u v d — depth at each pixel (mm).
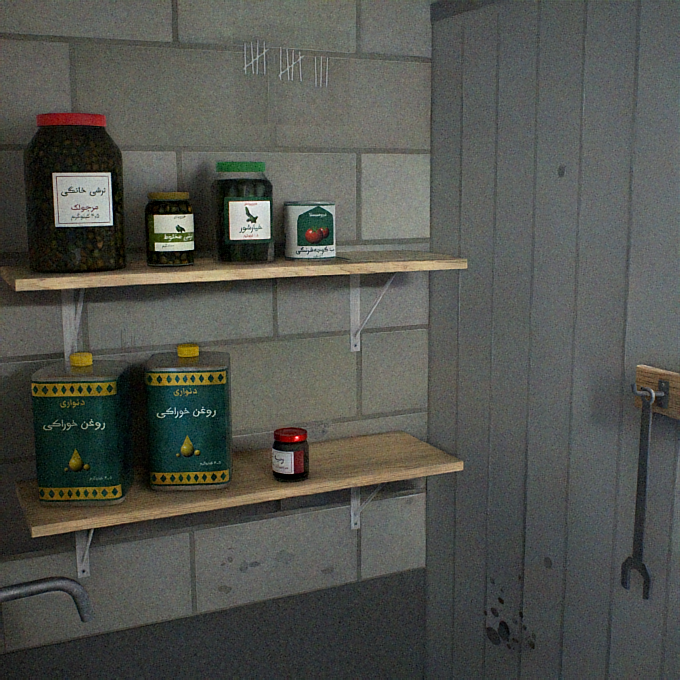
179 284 1857
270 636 2070
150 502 1651
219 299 1898
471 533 2017
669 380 1420
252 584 2031
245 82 1853
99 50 1723
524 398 1801
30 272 1577
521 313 1789
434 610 2196
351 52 1942
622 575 1497
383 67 1977
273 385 1981
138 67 1758
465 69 1901
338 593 2130
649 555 1514
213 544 1976
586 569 1666
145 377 1681
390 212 2038
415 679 2264
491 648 1977
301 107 1911
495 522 1927
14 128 1679
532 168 1722
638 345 1502
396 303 2080
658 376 1441
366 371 2073
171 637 1966
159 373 1667
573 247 1632
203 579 1978
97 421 1600
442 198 2022
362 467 1852
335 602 2130
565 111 1623
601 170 1550
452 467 1883
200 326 1890
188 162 1828
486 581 1975
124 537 1891
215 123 1840
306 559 2080
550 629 1778
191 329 1882
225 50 1828
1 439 1753
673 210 1409
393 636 2216
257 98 1869
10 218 1700
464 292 1970
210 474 1707
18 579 1808
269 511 2023
